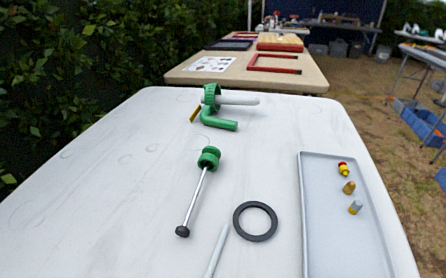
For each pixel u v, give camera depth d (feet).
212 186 1.073
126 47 2.976
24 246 0.768
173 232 0.859
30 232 0.833
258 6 14.844
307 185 1.029
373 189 0.976
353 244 0.742
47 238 0.814
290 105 1.824
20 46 1.482
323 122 1.558
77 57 1.857
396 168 4.145
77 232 0.851
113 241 0.821
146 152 1.341
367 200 0.904
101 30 2.084
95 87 2.530
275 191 1.022
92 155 1.340
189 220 0.908
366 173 1.076
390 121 5.884
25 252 0.744
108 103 2.825
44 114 1.872
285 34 6.168
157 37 3.770
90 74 2.405
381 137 5.179
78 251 0.774
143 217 0.925
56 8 1.489
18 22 1.289
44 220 0.897
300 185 0.999
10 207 0.954
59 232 0.846
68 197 1.028
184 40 4.687
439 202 3.225
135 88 3.289
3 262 0.689
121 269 0.720
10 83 1.432
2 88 1.344
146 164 1.241
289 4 13.624
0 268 0.664
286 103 1.862
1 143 1.467
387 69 11.125
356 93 7.794
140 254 0.775
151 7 2.925
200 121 1.647
